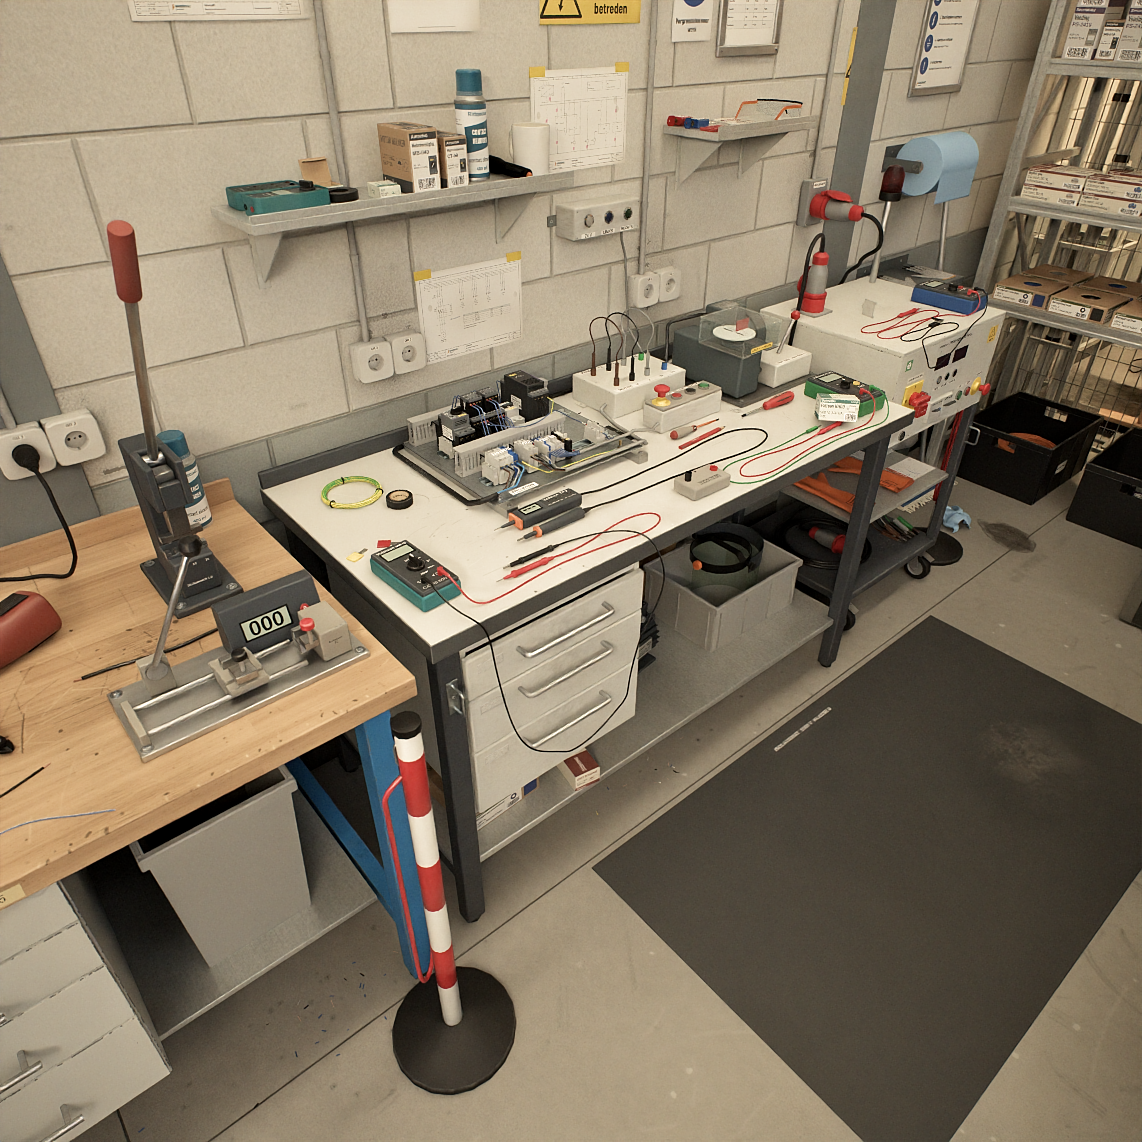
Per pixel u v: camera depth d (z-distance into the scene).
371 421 1.949
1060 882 2.045
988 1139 1.588
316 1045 1.720
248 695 1.267
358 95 1.606
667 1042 1.730
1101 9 2.752
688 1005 1.794
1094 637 2.833
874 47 2.512
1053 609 2.961
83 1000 1.256
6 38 1.241
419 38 1.633
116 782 1.142
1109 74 2.772
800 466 1.922
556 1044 1.725
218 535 1.659
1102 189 2.937
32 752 1.185
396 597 1.494
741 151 2.339
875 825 2.181
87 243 1.424
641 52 1.984
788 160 2.495
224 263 1.582
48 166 1.342
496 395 1.895
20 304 1.400
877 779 2.309
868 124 2.658
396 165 1.616
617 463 1.925
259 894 1.632
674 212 2.285
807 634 2.520
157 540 1.467
